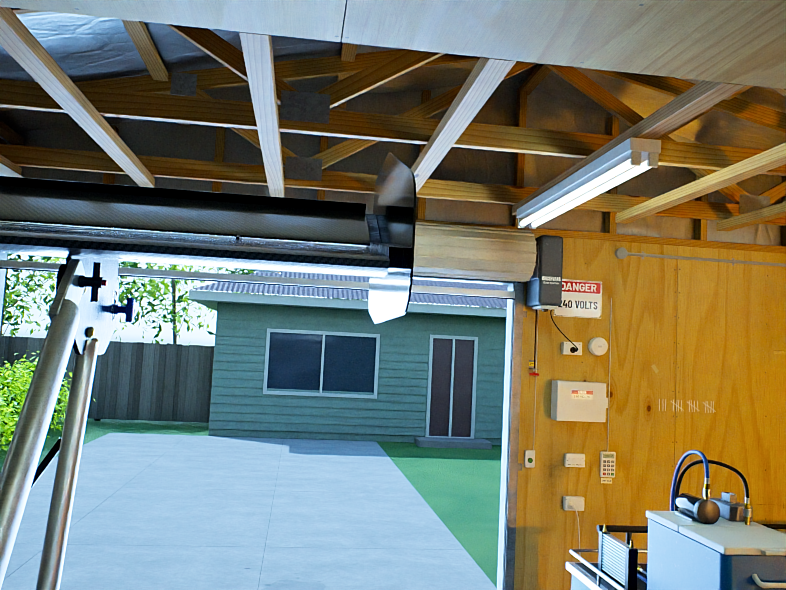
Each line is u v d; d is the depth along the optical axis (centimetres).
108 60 323.0
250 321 1442.8
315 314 1459.9
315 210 125.3
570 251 428.0
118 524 705.8
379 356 1471.7
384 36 167.2
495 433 1492.5
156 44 317.2
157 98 252.1
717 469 430.2
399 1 150.2
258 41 173.4
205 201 123.2
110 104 249.7
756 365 438.6
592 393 412.7
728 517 254.9
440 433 1477.9
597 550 319.6
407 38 167.7
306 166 348.1
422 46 171.6
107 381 1585.5
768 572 218.5
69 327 78.3
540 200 318.2
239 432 1425.0
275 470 1057.8
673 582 244.5
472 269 392.1
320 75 353.4
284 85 258.6
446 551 666.7
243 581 553.9
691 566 234.3
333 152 350.5
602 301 428.4
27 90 246.3
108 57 320.1
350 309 1461.7
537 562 411.3
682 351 432.9
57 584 84.7
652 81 376.1
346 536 702.8
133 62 329.8
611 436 422.9
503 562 408.5
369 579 573.8
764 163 255.2
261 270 393.6
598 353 420.7
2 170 311.8
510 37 164.5
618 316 429.0
